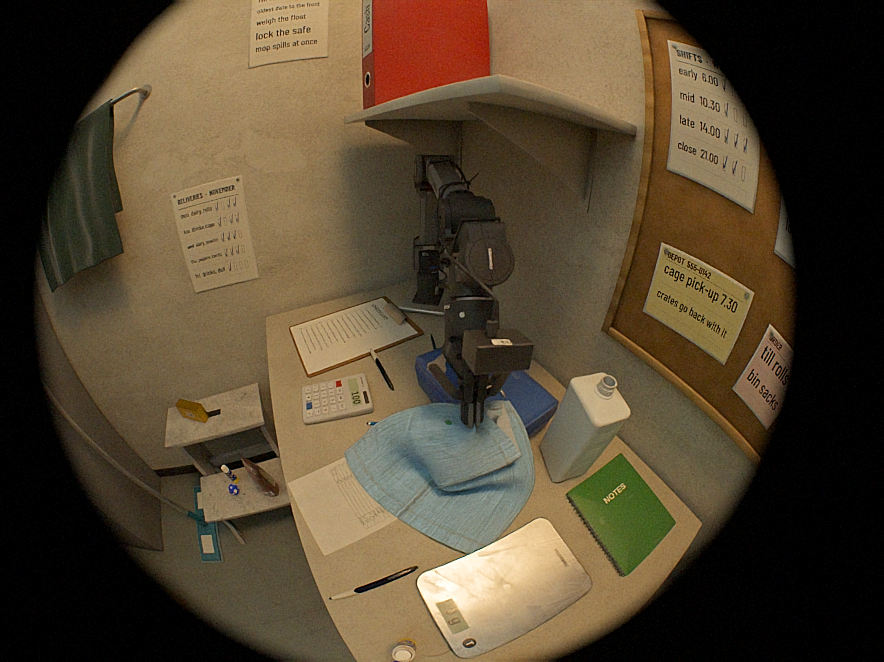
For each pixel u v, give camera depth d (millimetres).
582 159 405
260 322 868
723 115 151
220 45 426
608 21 238
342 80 636
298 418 538
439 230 396
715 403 256
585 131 379
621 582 205
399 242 961
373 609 239
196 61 417
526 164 558
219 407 811
